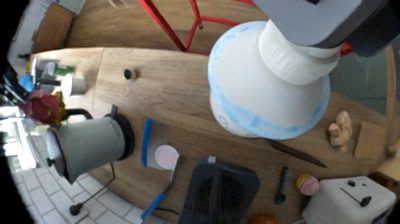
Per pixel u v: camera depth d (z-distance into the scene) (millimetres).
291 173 278
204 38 1204
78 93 330
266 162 287
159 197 247
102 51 347
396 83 190
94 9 1455
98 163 215
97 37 1424
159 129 316
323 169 263
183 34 1231
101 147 223
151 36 1283
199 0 1195
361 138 230
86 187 310
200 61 301
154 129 316
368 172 229
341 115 230
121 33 1348
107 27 1390
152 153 320
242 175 256
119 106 338
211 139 303
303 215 247
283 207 282
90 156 191
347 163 249
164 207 332
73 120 385
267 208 288
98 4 1440
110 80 342
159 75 316
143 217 257
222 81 55
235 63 52
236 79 52
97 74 353
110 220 241
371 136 221
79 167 163
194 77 304
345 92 524
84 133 194
